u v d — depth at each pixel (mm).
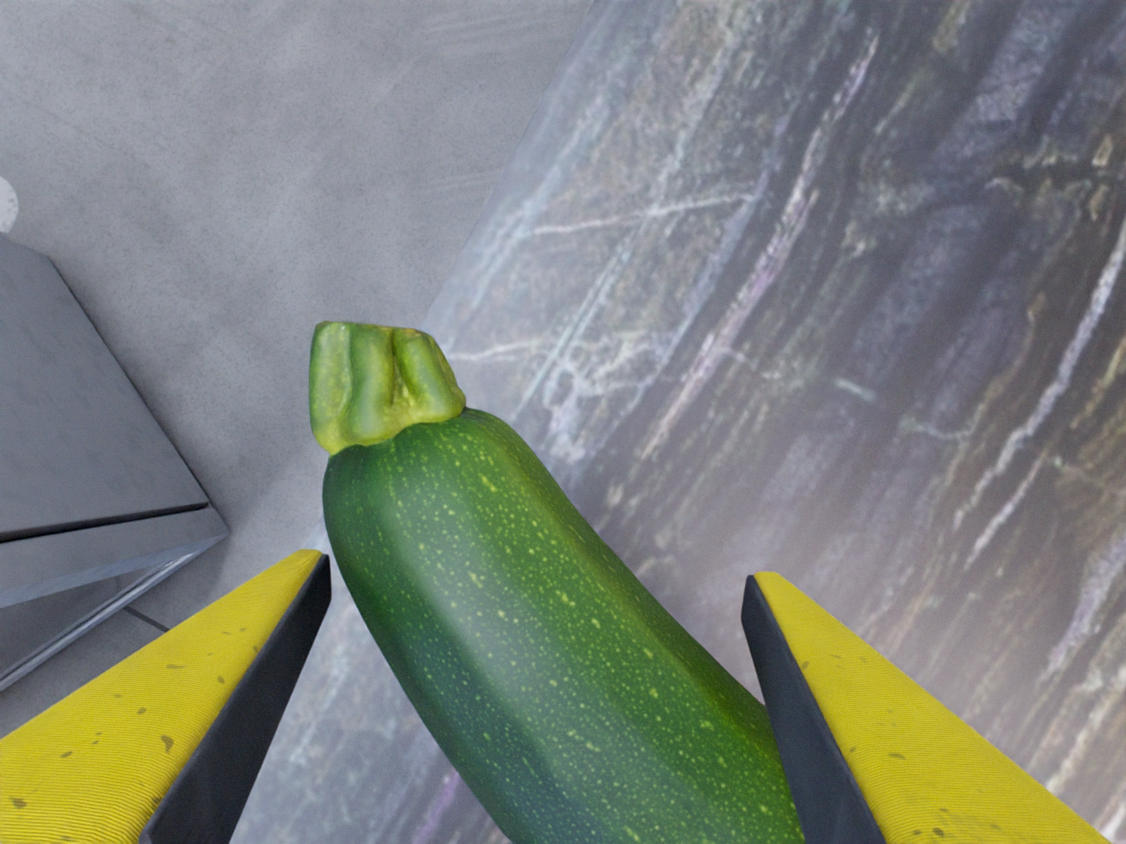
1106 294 298
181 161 1163
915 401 296
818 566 294
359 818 290
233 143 1164
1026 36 301
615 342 297
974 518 294
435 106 1167
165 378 1150
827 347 297
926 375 296
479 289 297
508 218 298
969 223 299
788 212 299
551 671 109
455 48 1170
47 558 736
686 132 300
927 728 94
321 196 1161
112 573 871
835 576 293
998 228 299
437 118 1166
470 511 113
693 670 117
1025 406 296
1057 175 299
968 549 294
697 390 296
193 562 1140
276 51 1169
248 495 1144
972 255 298
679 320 297
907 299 297
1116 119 300
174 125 1165
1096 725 291
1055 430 296
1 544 692
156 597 1138
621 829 106
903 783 85
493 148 1164
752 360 296
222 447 1147
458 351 296
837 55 301
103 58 1169
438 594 111
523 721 109
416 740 291
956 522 294
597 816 107
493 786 113
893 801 83
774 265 298
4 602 697
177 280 1156
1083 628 293
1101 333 297
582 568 116
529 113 1166
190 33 1170
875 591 293
